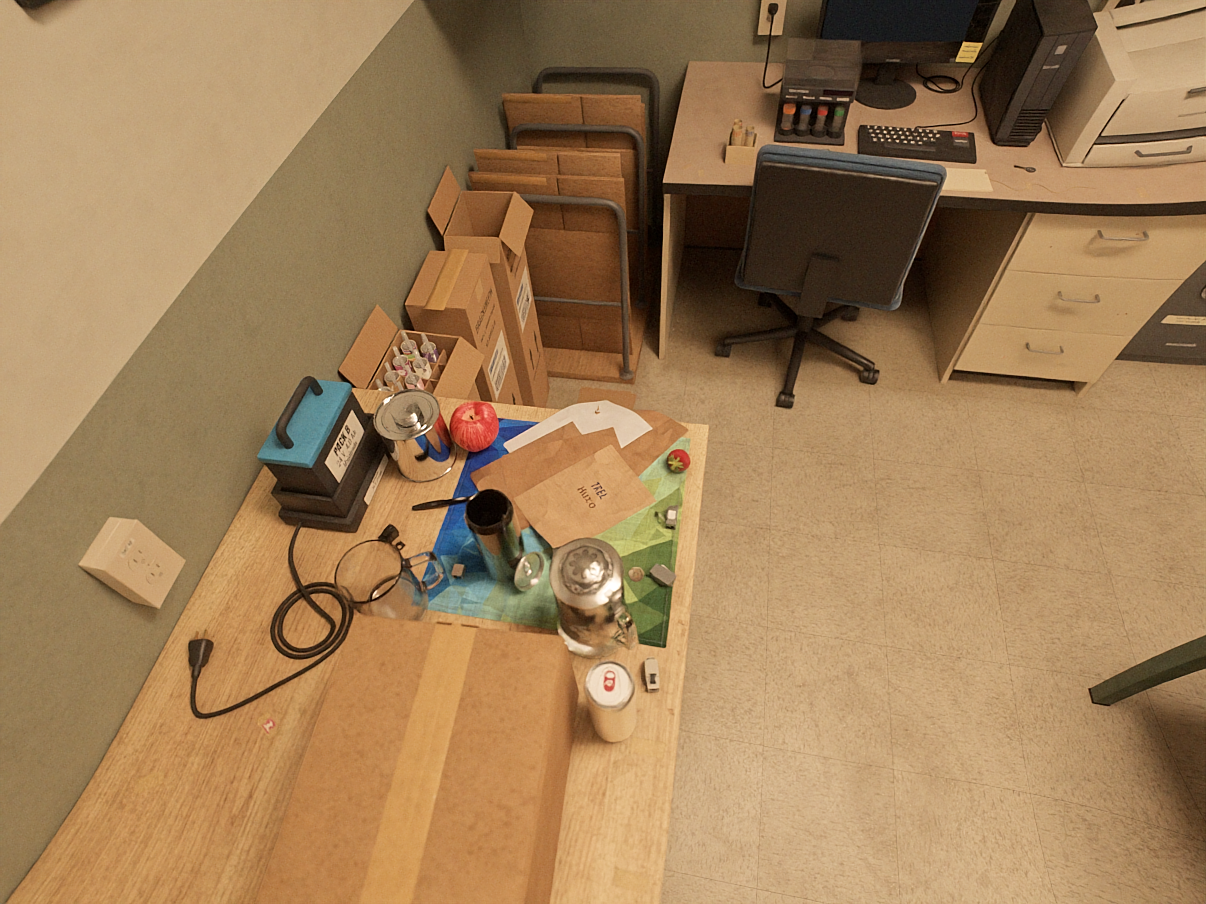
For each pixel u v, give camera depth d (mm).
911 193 1531
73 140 752
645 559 984
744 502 2059
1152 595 1796
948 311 2259
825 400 2265
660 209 2672
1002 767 1586
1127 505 1953
